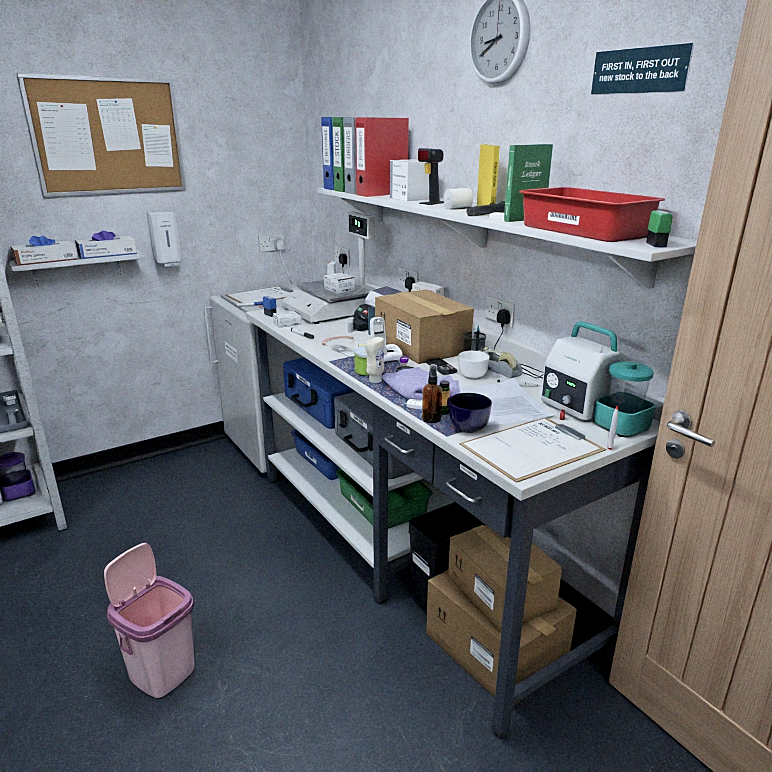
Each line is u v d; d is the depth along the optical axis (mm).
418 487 2692
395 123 2483
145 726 1932
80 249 2798
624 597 2055
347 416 2495
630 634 1949
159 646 1940
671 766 1824
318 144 3233
